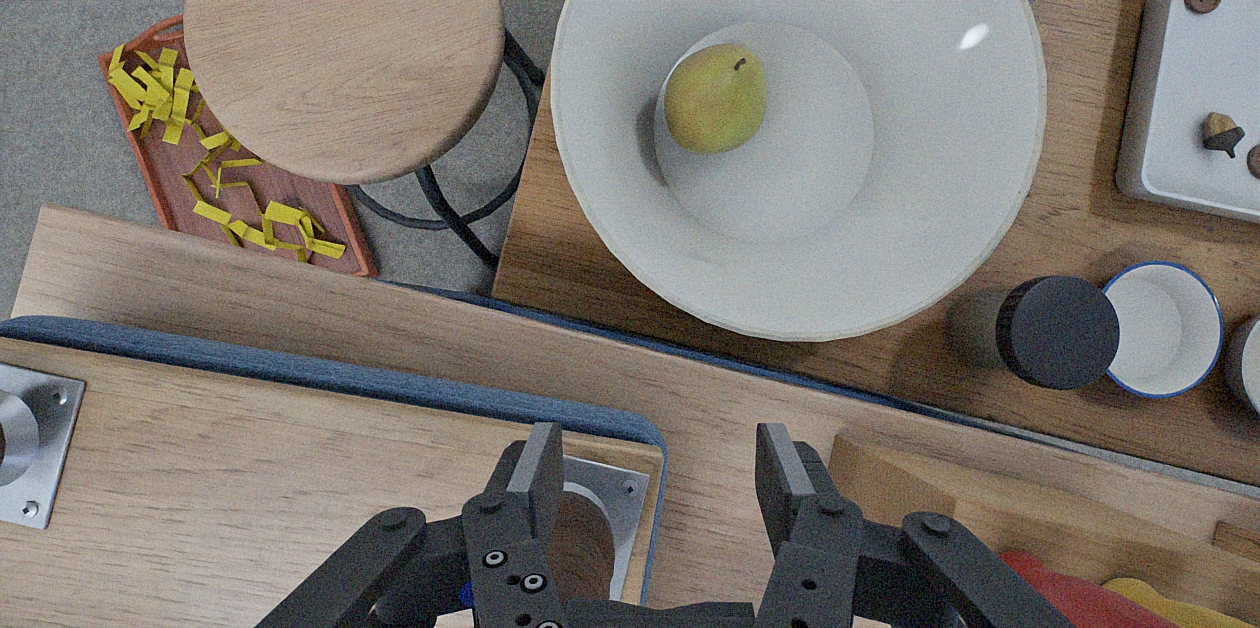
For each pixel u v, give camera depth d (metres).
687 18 0.383
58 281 0.310
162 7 1.115
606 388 0.322
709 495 0.323
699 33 0.395
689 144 0.359
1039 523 0.216
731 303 0.334
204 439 0.245
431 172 0.782
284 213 1.070
